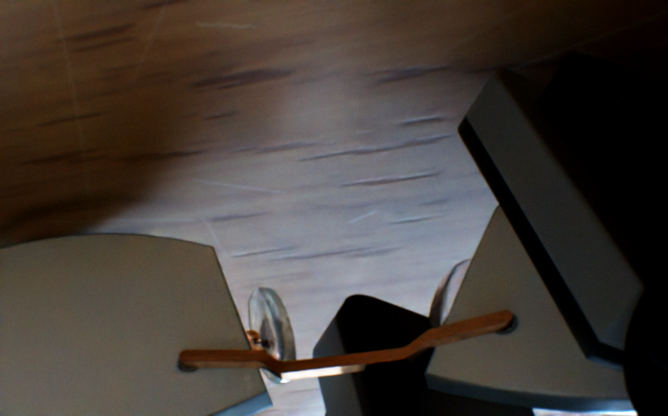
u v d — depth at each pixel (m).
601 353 0.072
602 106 0.087
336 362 0.099
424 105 0.109
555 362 0.093
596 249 0.075
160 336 0.107
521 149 0.088
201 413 0.099
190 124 0.111
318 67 0.105
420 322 0.114
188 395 0.101
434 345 0.099
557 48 0.103
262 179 0.117
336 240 0.124
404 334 0.110
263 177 0.117
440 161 0.114
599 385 0.089
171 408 0.100
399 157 0.114
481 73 0.105
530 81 0.102
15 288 0.118
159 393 0.101
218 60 0.105
